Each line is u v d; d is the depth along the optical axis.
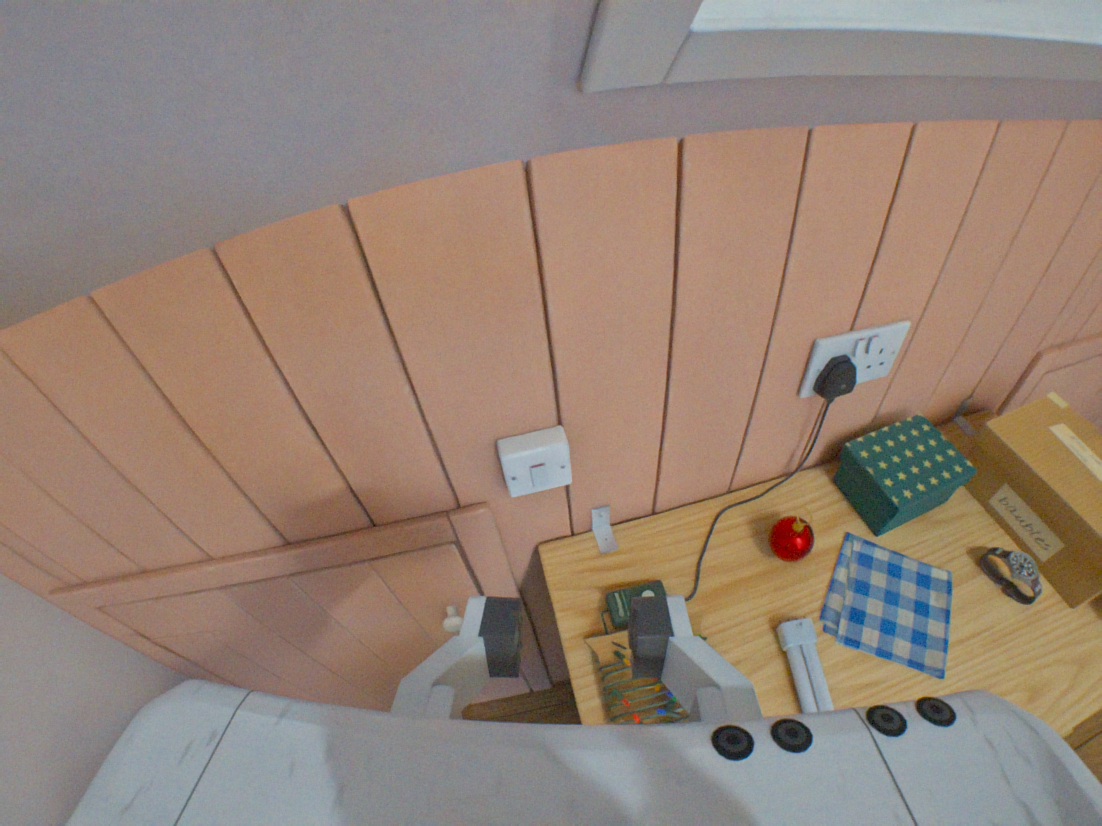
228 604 0.651
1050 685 0.405
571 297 0.416
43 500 0.455
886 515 0.554
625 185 0.350
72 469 0.434
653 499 0.673
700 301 0.440
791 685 0.488
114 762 0.075
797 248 0.413
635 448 0.578
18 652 0.528
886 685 0.461
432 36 0.182
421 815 0.071
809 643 0.499
